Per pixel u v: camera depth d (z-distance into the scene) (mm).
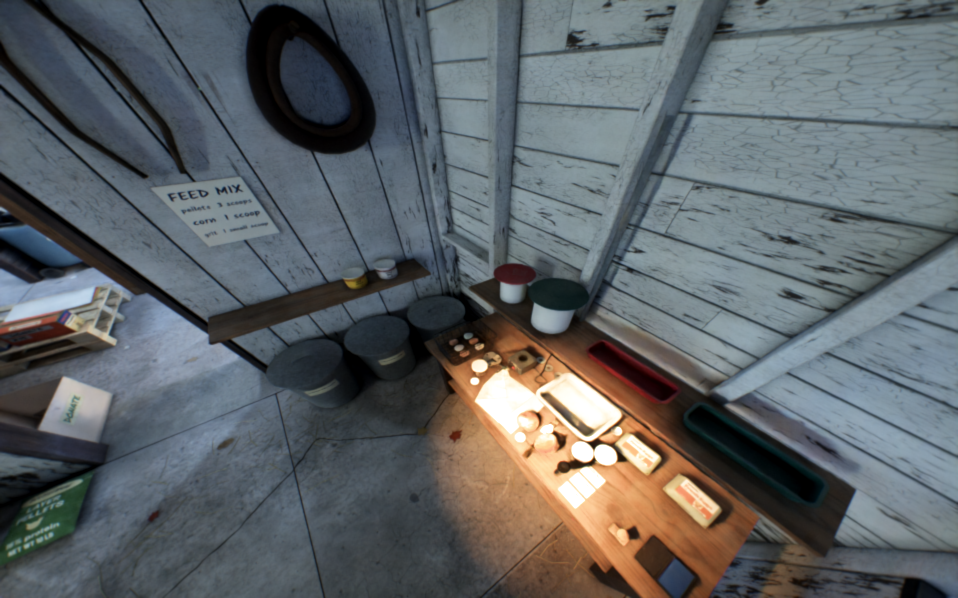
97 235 1158
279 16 986
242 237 1435
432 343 1732
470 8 1030
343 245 1762
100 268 3042
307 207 1510
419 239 2048
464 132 1419
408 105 1448
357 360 2555
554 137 1031
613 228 934
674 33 578
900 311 530
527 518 1623
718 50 608
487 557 1491
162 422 2100
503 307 1343
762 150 633
